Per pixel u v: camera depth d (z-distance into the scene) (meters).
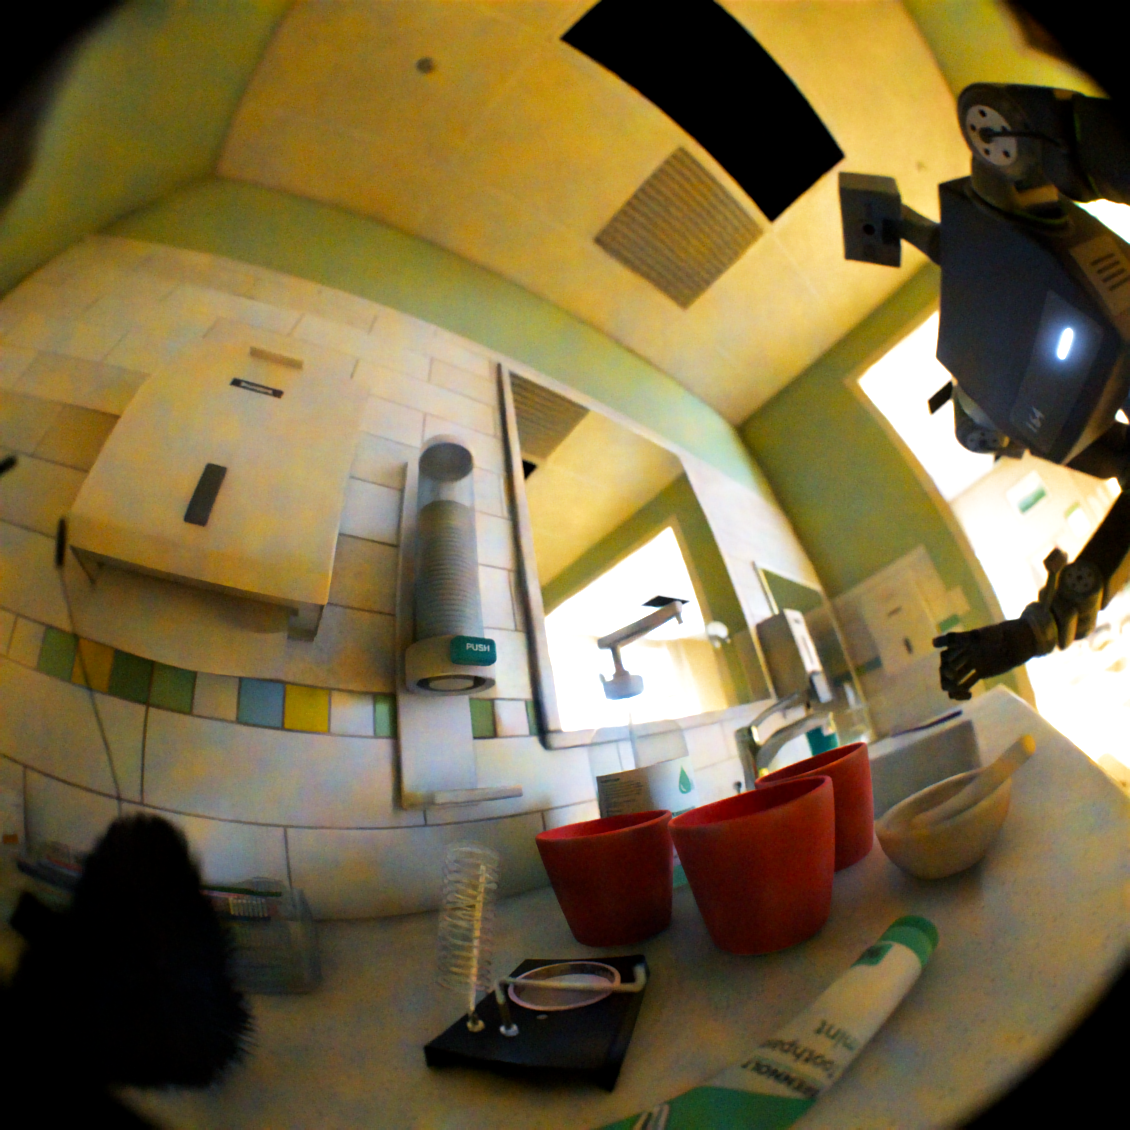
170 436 0.276
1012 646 0.237
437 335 0.864
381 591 0.475
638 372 1.661
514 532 0.672
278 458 0.351
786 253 1.371
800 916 0.132
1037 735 0.175
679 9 0.464
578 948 0.198
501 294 1.273
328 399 0.435
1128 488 0.138
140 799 0.186
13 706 0.115
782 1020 0.068
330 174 0.885
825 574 1.742
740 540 1.292
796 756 0.841
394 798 0.352
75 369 0.271
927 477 1.352
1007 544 4.689
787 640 0.939
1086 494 3.042
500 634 0.550
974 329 0.246
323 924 0.224
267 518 0.319
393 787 0.358
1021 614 0.241
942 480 5.114
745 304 1.624
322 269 0.756
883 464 1.555
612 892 0.208
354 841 0.301
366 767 0.354
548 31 0.568
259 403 0.363
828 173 0.990
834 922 0.130
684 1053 0.067
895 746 0.548
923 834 0.121
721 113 0.841
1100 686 0.912
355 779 0.340
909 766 0.489
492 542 0.631
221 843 0.219
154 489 0.250
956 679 0.294
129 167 0.284
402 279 0.941
